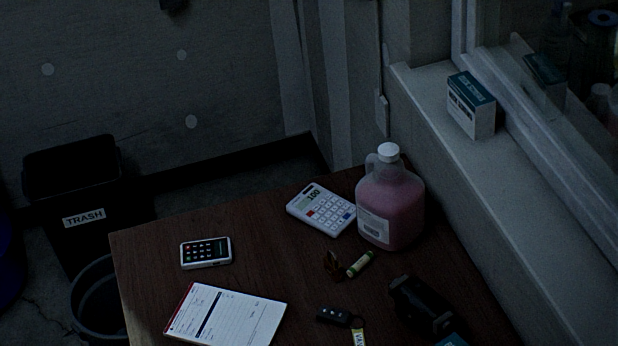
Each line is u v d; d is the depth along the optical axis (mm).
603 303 1393
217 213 2054
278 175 3232
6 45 2739
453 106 1787
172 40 2883
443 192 1935
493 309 1741
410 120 2040
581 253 1481
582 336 1350
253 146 3220
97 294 2620
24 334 2783
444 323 1649
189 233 2014
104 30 2799
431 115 1817
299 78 3099
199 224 2032
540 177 1637
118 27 2805
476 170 1674
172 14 2829
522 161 1677
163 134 3087
